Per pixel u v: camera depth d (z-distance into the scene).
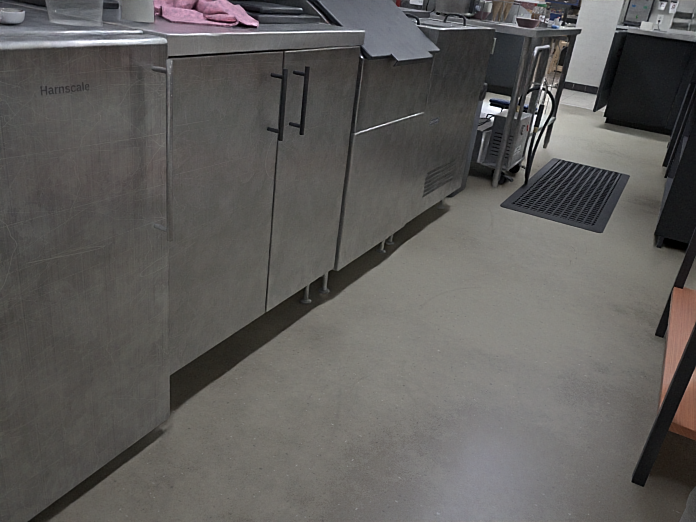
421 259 2.588
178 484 1.330
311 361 1.811
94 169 1.037
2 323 0.969
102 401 1.229
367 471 1.433
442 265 2.557
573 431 1.660
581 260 2.795
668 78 5.903
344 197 1.993
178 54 1.152
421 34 2.243
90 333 1.143
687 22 6.017
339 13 1.861
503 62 7.079
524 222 3.180
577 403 1.780
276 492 1.342
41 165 0.946
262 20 1.547
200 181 1.332
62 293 1.057
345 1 1.964
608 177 4.243
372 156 2.071
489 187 3.686
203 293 1.466
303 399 1.646
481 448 1.553
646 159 4.950
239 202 1.484
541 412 1.720
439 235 2.866
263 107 1.454
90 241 1.077
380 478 1.417
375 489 1.385
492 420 1.661
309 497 1.341
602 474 1.519
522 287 2.455
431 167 2.683
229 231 1.484
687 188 2.926
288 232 1.739
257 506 1.301
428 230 2.908
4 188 0.903
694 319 1.916
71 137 0.978
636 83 6.045
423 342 1.984
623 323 2.275
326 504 1.329
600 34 8.131
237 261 1.554
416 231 2.877
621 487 1.486
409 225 2.938
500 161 3.618
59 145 0.963
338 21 1.816
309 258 1.904
